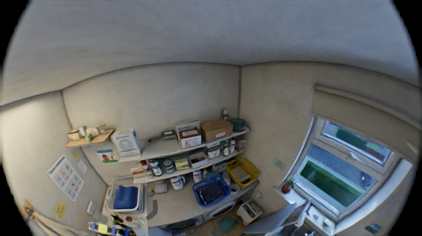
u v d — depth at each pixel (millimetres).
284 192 715
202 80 978
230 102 1217
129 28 168
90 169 556
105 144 683
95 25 80
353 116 198
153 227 560
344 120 257
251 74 991
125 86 670
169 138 910
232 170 1253
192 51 538
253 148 1145
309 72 452
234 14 182
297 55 397
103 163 695
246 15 179
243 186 943
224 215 1213
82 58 164
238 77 1155
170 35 290
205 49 513
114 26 127
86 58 184
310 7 68
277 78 719
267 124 912
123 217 473
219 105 1160
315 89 413
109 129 677
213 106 1129
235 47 468
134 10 109
